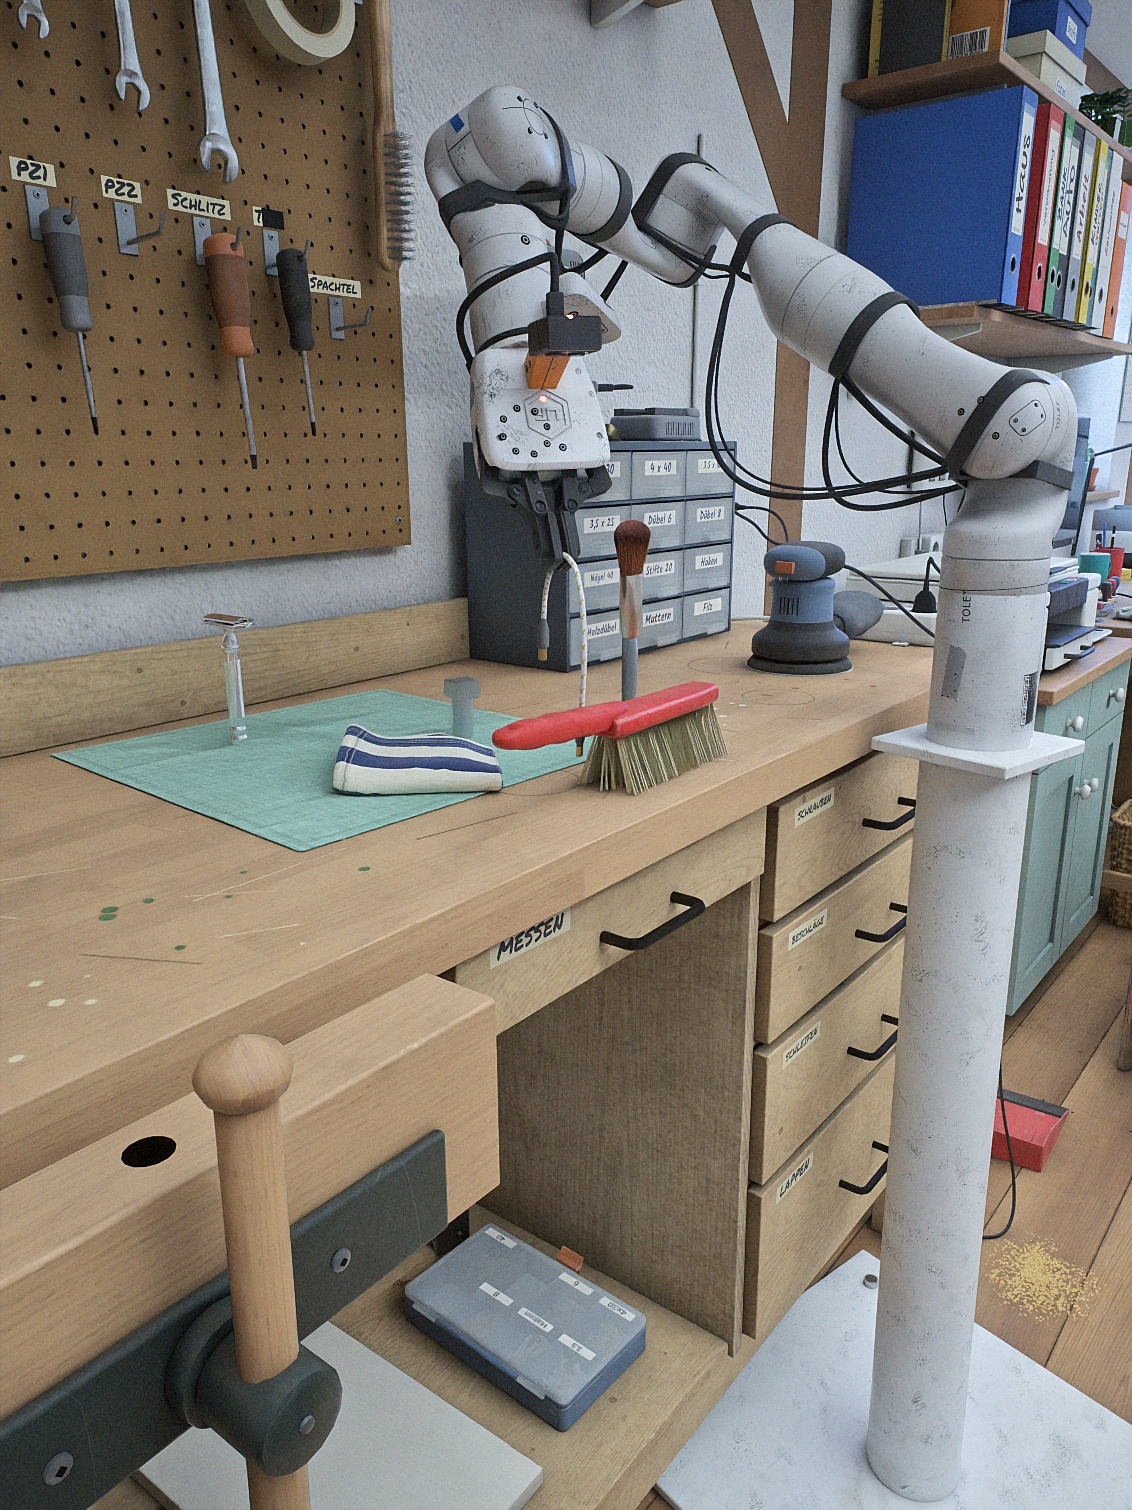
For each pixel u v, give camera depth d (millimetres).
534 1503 1008
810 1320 1485
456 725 997
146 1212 393
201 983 548
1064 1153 1851
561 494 892
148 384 1011
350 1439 1052
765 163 1802
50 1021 514
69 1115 469
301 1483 405
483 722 1060
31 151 904
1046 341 2386
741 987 1073
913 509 2532
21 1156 455
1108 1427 1330
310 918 623
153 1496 1018
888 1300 1204
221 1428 387
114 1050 488
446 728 1037
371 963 595
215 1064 354
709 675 1279
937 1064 1099
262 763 926
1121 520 3440
